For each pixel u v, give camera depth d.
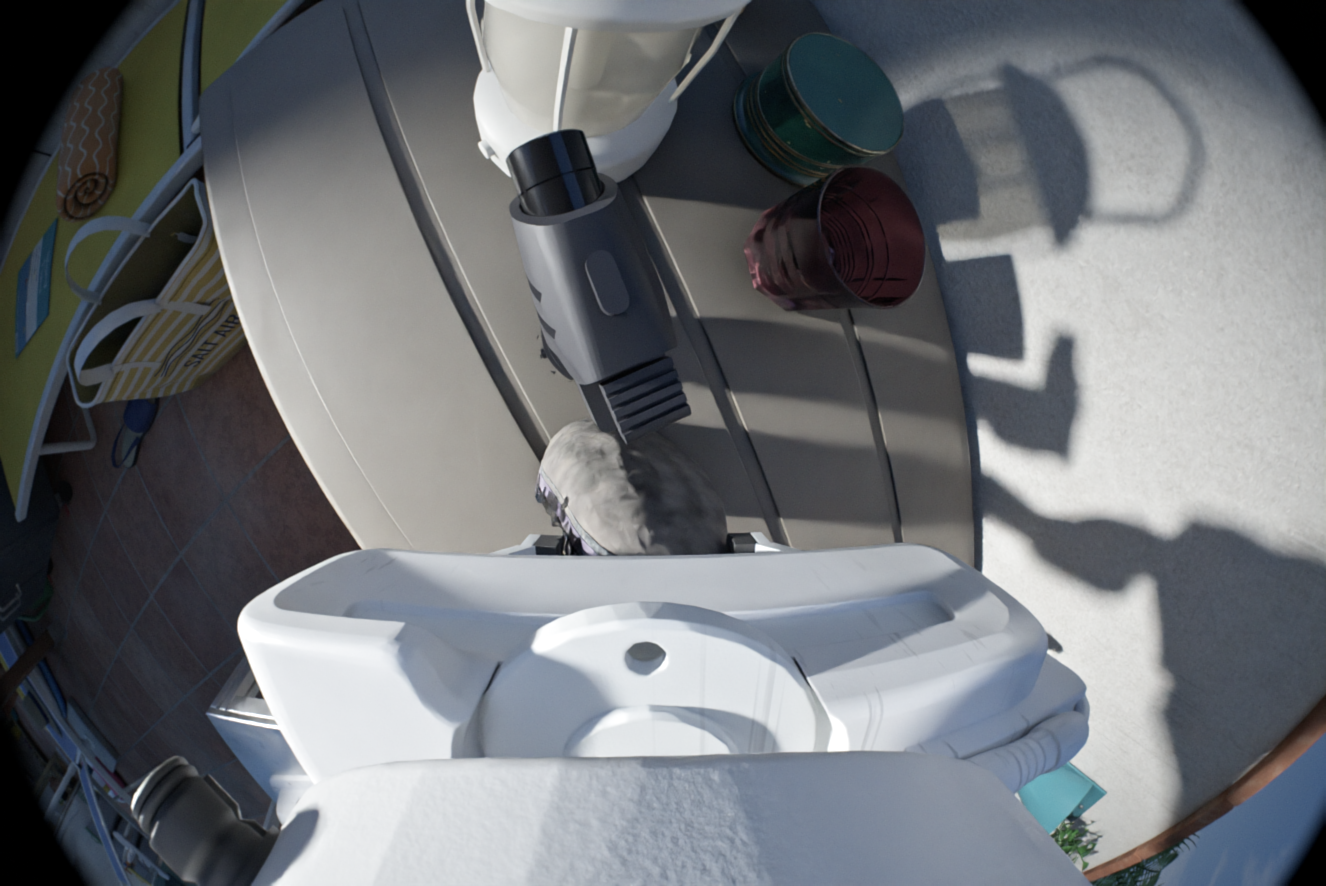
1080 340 0.232
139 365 0.226
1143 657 0.236
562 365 0.123
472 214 0.196
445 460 0.232
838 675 0.062
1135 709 0.246
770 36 0.206
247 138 0.107
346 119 0.140
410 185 0.178
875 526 0.365
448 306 0.208
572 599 0.090
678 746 0.058
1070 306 0.226
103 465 0.311
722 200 0.241
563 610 0.085
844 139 0.186
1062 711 0.056
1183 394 0.152
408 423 0.218
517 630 0.079
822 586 0.098
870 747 0.056
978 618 0.074
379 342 0.198
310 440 0.197
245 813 0.642
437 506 0.237
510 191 0.199
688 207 0.236
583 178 0.085
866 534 0.364
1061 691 0.059
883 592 0.092
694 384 0.271
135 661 0.400
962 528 0.423
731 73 0.212
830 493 0.335
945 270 0.335
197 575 0.521
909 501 0.373
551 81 0.109
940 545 0.415
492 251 0.207
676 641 0.057
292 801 0.280
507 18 0.076
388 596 0.081
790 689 0.061
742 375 0.281
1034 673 0.060
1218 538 0.139
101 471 0.308
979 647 0.064
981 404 0.381
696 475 0.207
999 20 0.113
